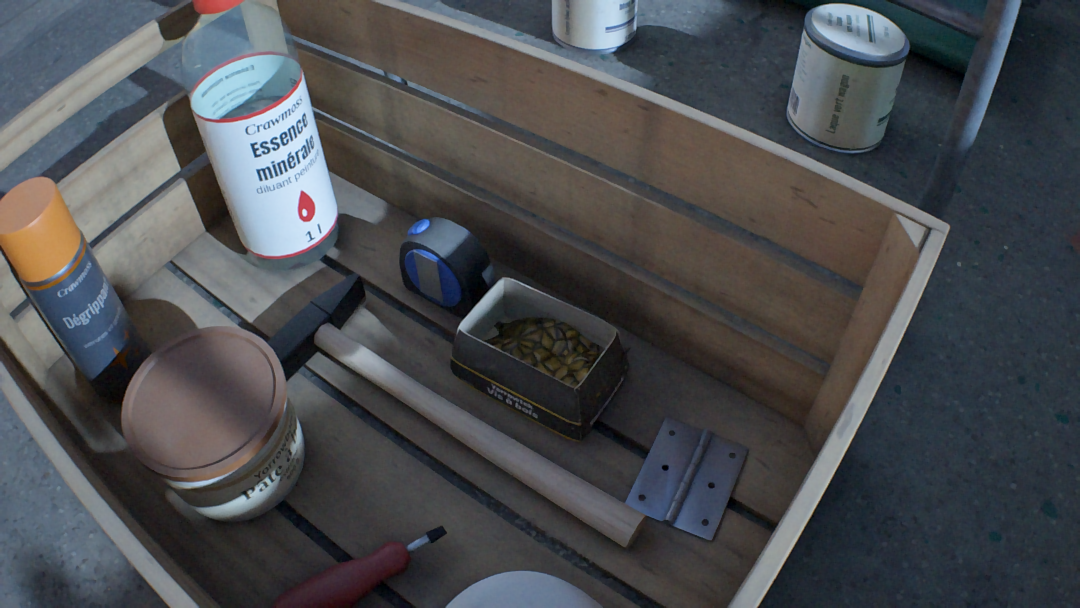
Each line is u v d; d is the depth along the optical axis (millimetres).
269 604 457
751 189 432
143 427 452
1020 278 639
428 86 549
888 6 857
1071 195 717
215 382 476
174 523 491
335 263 654
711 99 805
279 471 485
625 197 502
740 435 537
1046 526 481
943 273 644
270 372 481
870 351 425
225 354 490
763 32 900
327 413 552
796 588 470
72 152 783
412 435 541
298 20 593
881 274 402
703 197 459
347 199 699
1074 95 851
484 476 520
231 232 675
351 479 518
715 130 421
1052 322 605
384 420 549
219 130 521
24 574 461
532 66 474
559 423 527
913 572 470
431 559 481
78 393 560
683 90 815
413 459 528
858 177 725
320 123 677
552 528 495
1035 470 512
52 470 521
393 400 559
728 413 549
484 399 560
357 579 450
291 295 625
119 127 808
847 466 526
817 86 712
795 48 878
